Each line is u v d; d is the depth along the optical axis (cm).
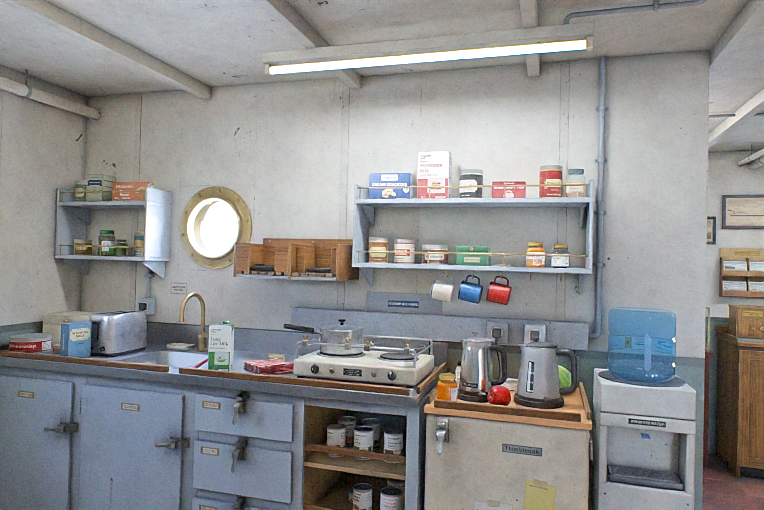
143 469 228.7
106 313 267.0
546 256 240.1
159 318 296.3
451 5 190.7
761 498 335.6
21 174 275.2
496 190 234.7
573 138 238.0
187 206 291.6
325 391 203.9
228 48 235.1
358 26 209.7
